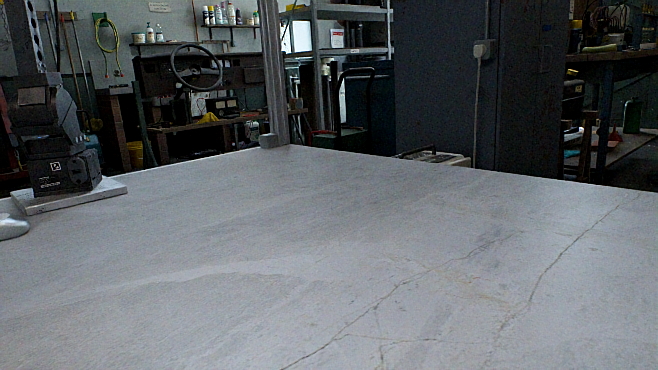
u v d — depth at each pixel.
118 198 0.794
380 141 2.645
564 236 0.502
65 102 0.762
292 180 0.838
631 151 3.028
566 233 0.510
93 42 4.583
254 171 0.936
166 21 5.054
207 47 5.378
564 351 0.310
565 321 0.344
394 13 1.828
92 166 0.818
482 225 0.551
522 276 0.418
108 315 0.398
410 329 0.347
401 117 1.925
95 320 0.391
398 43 1.848
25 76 0.715
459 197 0.668
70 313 0.406
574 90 2.287
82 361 0.335
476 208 0.614
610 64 2.429
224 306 0.400
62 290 0.453
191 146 5.498
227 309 0.395
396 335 0.341
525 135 1.750
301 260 0.485
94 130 4.587
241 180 0.865
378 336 0.341
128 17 4.774
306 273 0.454
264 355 0.327
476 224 0.555
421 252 0.485
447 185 0.735
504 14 1.496
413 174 0.822
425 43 1.750
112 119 4.404
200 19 5.324
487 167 1.671
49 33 4.215
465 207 0.621
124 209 0.723
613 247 0.466
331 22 6.733
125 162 4.508
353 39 7.086
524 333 0.333
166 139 5.268
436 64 1.735
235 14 5.627
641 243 0.471
